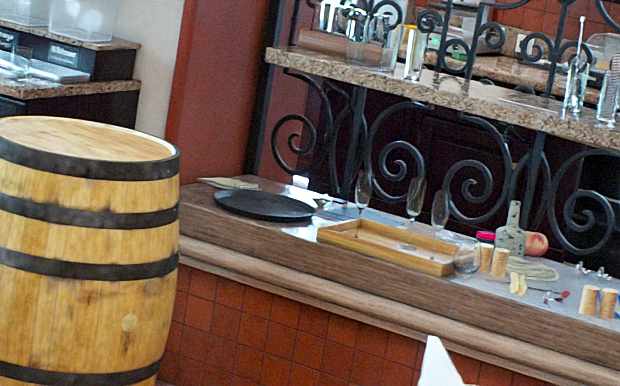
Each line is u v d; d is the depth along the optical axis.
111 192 4.786
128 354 4.918
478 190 8.066
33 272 4.777
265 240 5.534
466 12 8.215
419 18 5.895
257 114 6.248
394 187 8.295
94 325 4.827
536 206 7.932
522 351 5.076
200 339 5.726
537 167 5.690
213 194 5.758
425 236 5.582
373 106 8.303
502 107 5.366
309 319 5.504
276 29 6.178
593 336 4.999
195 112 5.959
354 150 6.032
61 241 4.768
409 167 8.233
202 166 6.080
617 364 4.970
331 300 5.391
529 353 5.066
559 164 7.849
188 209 5.674
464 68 5.829
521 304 5.107
